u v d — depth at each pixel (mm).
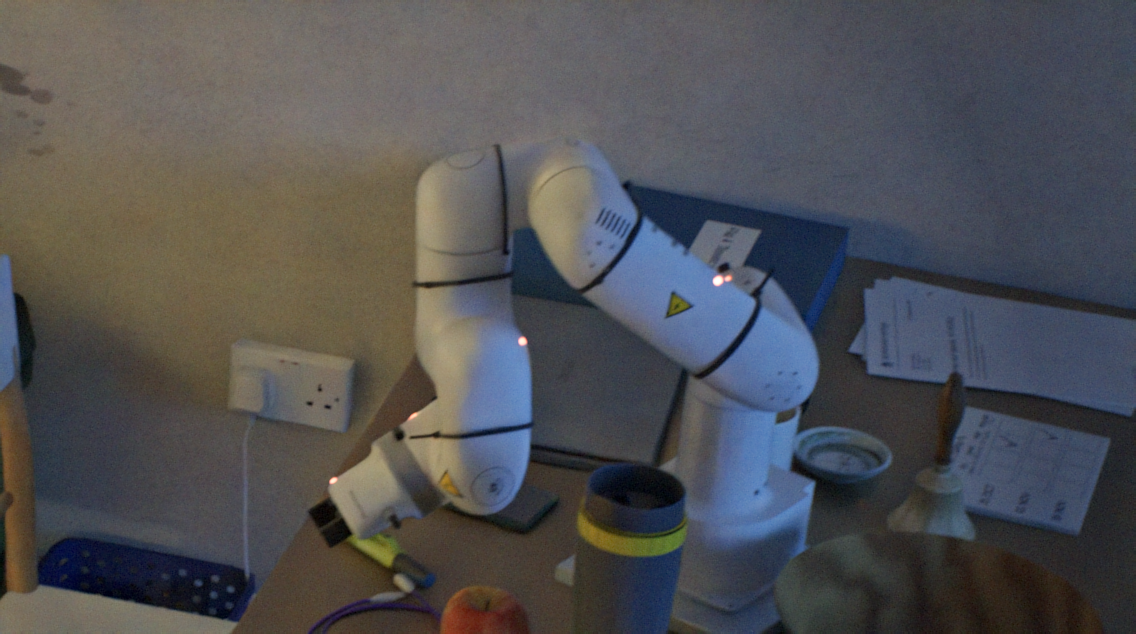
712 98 3453
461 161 2584
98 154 3715
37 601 3274
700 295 2523
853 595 2709
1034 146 3362
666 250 2509
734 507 2730
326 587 2760
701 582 2742
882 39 3364
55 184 3750
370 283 3680
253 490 3850
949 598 2719
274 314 3736
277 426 3801
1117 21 3274
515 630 2608
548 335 3184
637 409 3050
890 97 3389
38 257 3800
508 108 3532
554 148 2591
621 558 2525
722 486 2721
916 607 2721
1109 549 2905
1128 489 3015
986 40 3328
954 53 3345
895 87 3382
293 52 3582
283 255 3698
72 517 3947
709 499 2729
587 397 3066
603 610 2553
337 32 3555
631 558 2523
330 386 3723
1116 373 3234
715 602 2735
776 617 2728
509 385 2602
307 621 2707
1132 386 3209
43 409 3891
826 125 3425
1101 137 3334
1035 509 2952
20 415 3202
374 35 3543
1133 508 2981
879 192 3440
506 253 2589
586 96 3497
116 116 3686
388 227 3641
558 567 2787
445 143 3574
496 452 2627
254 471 3838
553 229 2513
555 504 2911
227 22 3591
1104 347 3288
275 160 3648
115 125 3692
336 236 3667
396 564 2778
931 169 3410
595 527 2526
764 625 2714
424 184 2590
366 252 3664
